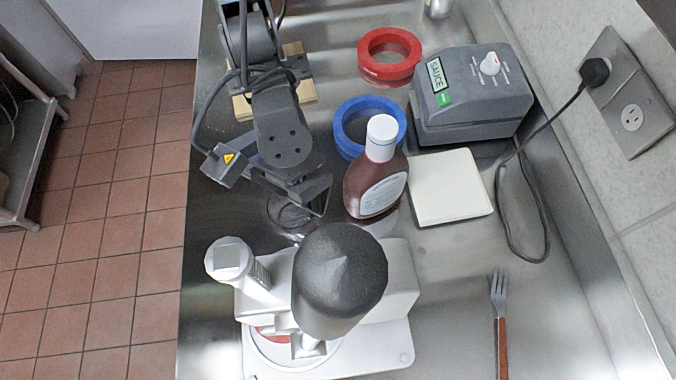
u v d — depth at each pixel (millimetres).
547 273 592
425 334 559
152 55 2079
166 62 2136
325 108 771
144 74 2101
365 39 824
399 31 831
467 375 531
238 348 563
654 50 416
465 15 878
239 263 270
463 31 858
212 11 937
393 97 776
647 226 463
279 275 360
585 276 567
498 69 609
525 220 636
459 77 617
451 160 673
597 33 501
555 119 610
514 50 687
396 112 725
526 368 531
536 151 658
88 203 1725
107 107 1999
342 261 97
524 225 632
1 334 1461
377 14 900
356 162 528
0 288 1551
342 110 733
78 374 1380
